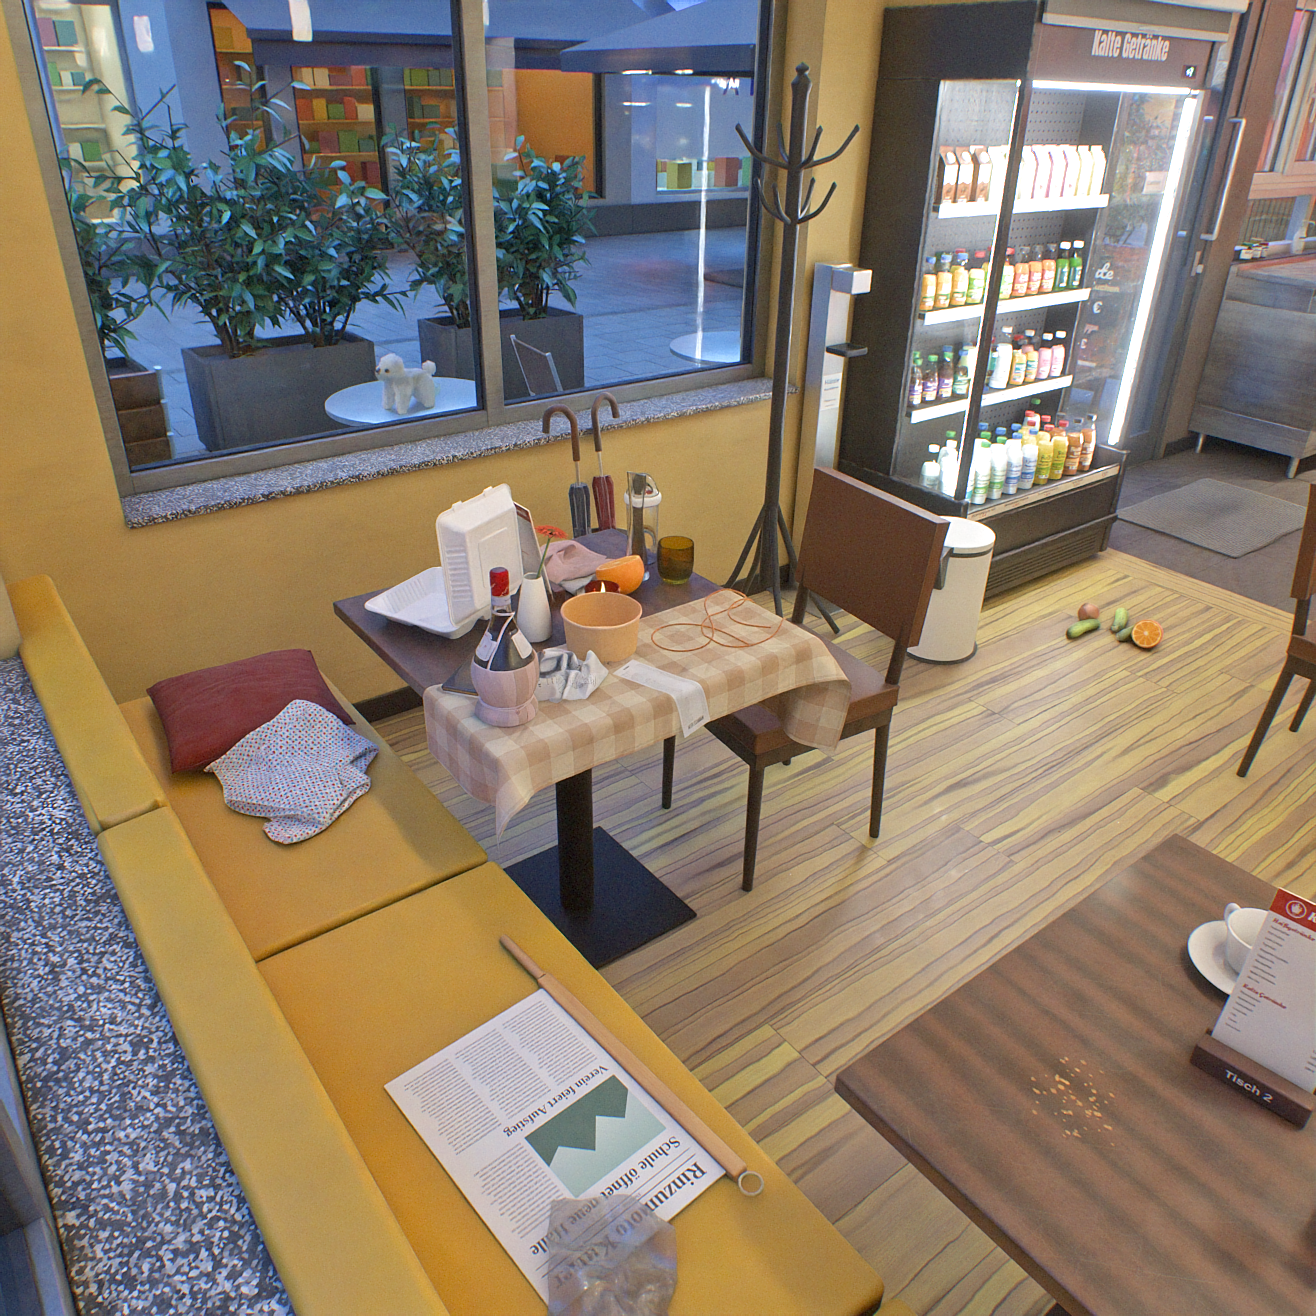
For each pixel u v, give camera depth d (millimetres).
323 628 2836
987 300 3140
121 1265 875
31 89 2096
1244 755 2833
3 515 2244
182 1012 1092
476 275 2874
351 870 1790
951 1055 1115
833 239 3393
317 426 5253
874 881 2464
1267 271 5024
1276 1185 979
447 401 3492
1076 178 3610
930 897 2416
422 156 5014
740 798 2748
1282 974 1050
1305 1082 1046
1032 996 1189
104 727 1567
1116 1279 900
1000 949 2270
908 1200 1748
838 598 2495
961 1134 1029
